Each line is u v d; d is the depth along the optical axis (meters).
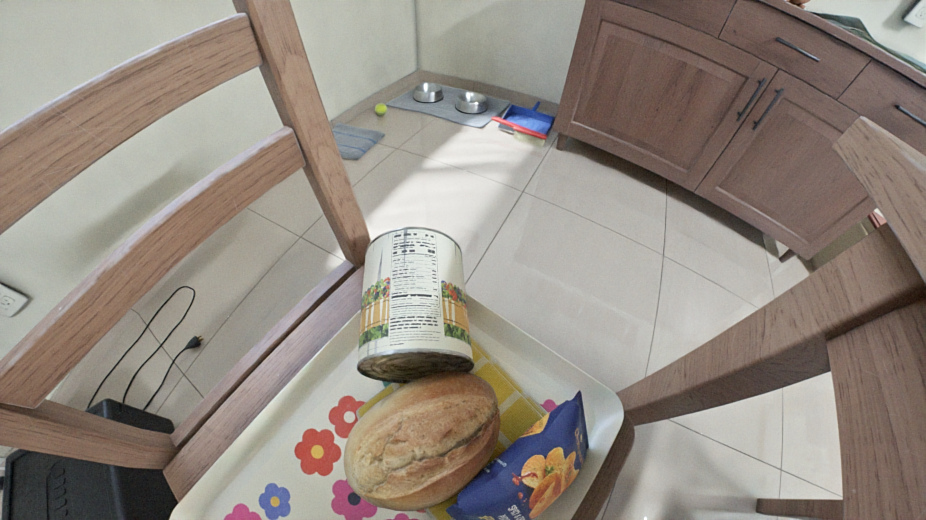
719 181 0.948
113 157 0.556
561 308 0.868
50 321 0.118
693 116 0.838
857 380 0.103
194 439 0.251
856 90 0.455
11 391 0.102
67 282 0.539
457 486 0.193
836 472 0.546
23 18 0.254
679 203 1.172
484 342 0.328
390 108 1.486
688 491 0.583
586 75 0.949
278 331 0.332
